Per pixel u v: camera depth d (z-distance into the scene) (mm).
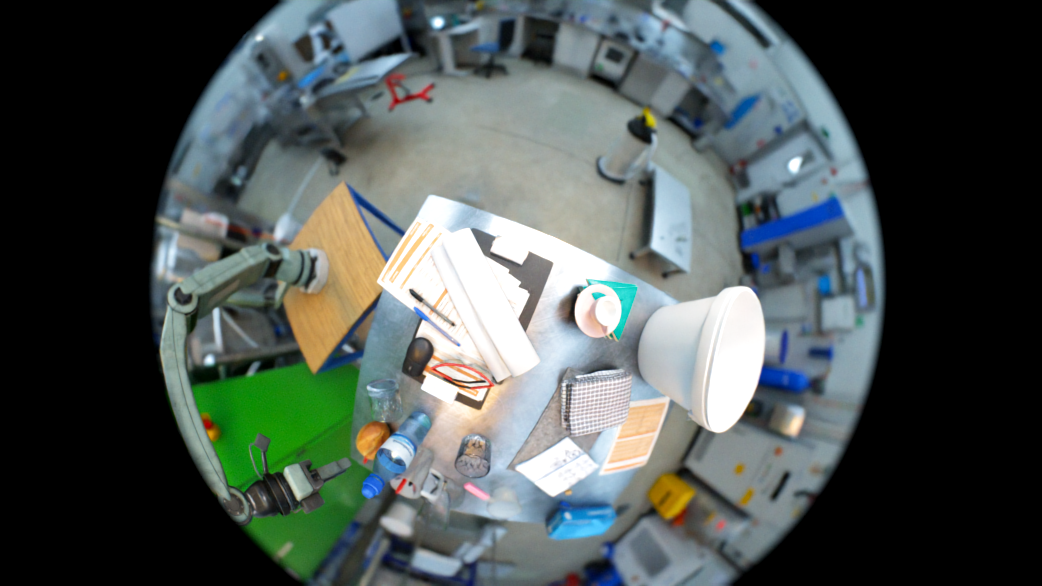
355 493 481
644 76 1382
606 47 1239
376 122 1524
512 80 1748
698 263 1566
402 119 1542
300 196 1328
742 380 240
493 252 441
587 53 1426
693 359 247
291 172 1354
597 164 1588
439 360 406
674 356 302
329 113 1536
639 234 1528
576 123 1673
